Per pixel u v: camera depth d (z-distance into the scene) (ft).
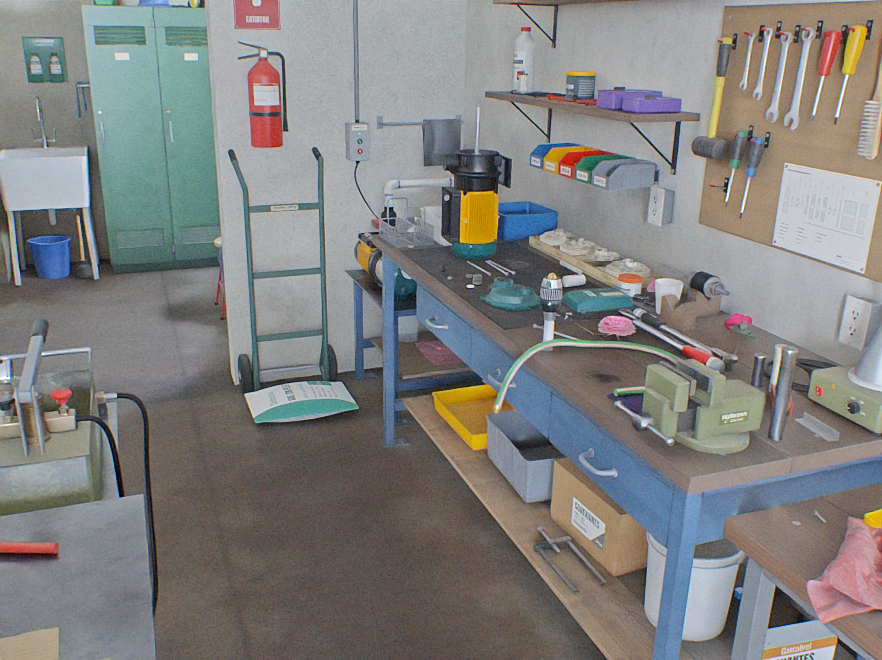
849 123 6.226
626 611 7.152
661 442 5.271
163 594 8.368
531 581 8.677
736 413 5.211
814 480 5.602
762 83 6.867
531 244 10.198
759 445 5.252
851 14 6.103
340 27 12.175
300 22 11.956
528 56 10.297
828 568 4.125
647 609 7.058
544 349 6.782
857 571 4.131
